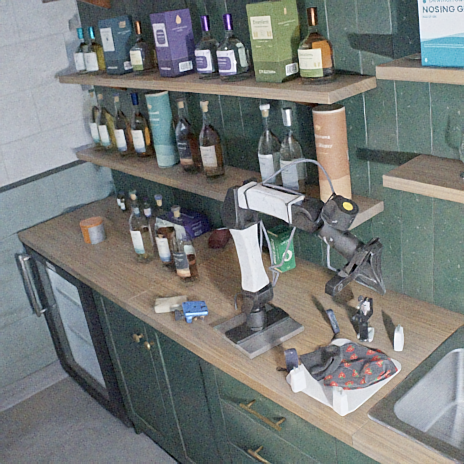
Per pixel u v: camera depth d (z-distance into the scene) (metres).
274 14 1.627
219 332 1.755
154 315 1.926
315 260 2.087
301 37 1.774
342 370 1.497
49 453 2.624
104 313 2.362
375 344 1.604
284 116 1.761
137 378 2.363
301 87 1.601
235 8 1.949
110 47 2.363
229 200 1.558
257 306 1.658
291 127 1.948
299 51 1.599
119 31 2.333
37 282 2.853
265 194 1.494
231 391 1.755
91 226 2.516
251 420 1.724
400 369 1.484
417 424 1.454
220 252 2.295
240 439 1.827
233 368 1.610
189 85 1.940
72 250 2.518
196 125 2.359
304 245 2.105
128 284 2.155
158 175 2.304
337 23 1.650
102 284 2.183
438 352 1.516
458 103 1.445
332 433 1.354
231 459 1.938
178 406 2.138
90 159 2.738
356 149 1.765
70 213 2.956
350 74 1.681
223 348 1.699
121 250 2.446
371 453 1.264
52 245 2.601
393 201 1.723
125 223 2.720
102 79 2.385
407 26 1.479
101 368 2.547
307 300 1.875
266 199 1.487
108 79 2.346
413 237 1.709
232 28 1.805
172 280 2.136
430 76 1.270
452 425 1.480
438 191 1.361
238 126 2.158
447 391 1.536
